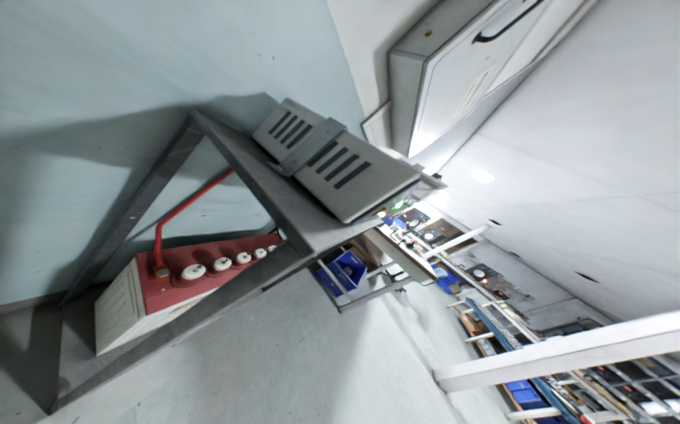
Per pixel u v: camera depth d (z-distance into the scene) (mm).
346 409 705
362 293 1575
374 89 398
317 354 823
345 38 267
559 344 995
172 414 445
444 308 2863
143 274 352
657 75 628
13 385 357
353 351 970
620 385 3230
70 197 263
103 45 162
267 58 237
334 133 208
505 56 406
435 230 5092
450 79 369
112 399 411
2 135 177
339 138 208
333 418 652
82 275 390
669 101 662
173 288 365
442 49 279
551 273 3615
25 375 372
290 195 173
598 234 1590
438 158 1710
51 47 149
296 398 633
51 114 182
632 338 854
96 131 212
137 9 154
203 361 561
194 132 240
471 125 1205
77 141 211
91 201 286
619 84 707
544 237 2369
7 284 346
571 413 1212
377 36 291
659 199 988
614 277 2074
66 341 400
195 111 223
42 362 395
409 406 901
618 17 579
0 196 219
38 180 225
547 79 847
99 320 435
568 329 3828
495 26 294
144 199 295
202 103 245
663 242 1216
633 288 2008
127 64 179
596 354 894
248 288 131
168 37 177
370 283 1862
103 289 509
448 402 1104
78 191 262
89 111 194
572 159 1122
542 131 1091
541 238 2459
